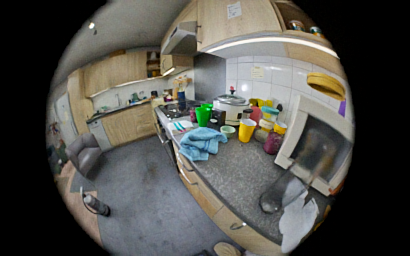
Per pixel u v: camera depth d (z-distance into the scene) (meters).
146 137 1.966
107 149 1.377
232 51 0.460
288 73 0.300
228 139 0.409
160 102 1.200
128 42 0.912
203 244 0.321
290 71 0.281
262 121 0.338
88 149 0.695
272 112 0.293
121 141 1.537
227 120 0.461
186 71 1.293
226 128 0.462
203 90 1.084
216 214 0.371
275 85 0.413
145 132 1.852
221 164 0.279
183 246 0.288
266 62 0.396
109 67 0.951
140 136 1.805
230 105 0.422
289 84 0.324
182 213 0.662
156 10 0.360
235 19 0.189
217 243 0.313
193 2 0.242
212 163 0.285
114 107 1.533
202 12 0.277
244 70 0.568
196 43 0.613
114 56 0.916
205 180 0.236
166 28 0.907
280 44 0.173
